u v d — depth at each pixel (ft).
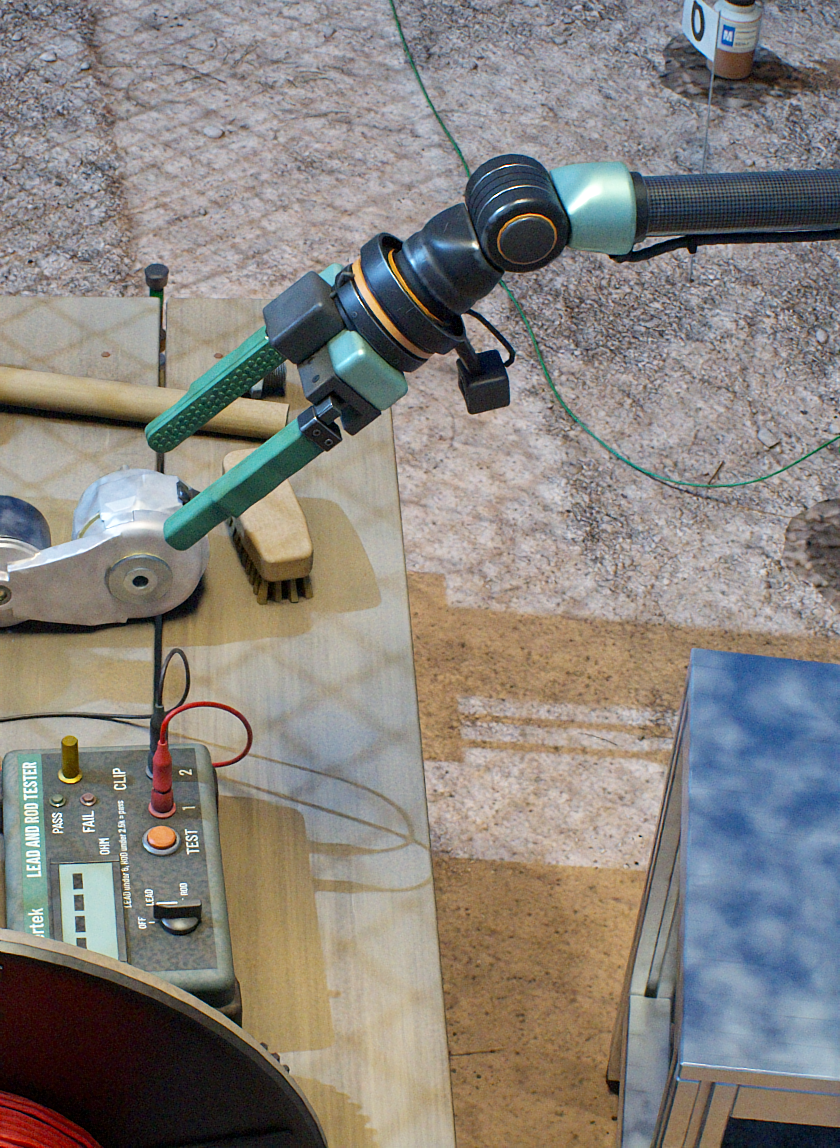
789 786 5.924
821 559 8.983
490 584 8.827
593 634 8.666
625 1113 6.648
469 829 7.996
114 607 5.577
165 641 5.600
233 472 4.410
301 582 5.731
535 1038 7.404
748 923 5.614
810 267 10.318
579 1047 7.385
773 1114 5.413
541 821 8.033
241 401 6.072
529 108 11.097
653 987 6.950
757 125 11.101
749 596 8.842
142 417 6.083
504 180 4.246
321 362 4.342
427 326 4.287
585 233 4.251
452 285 4.288
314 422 4.321
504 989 7.534
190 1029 3.470
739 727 6.060
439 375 9.666
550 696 8.441
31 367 6.283
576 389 9.644
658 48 11.546
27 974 3.414
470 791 8.115
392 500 5.975
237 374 4.583
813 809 5.873
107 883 4.841
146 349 6.354
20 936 3.400
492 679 8.488
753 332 9.963
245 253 10.190
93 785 5.030
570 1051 7.373
